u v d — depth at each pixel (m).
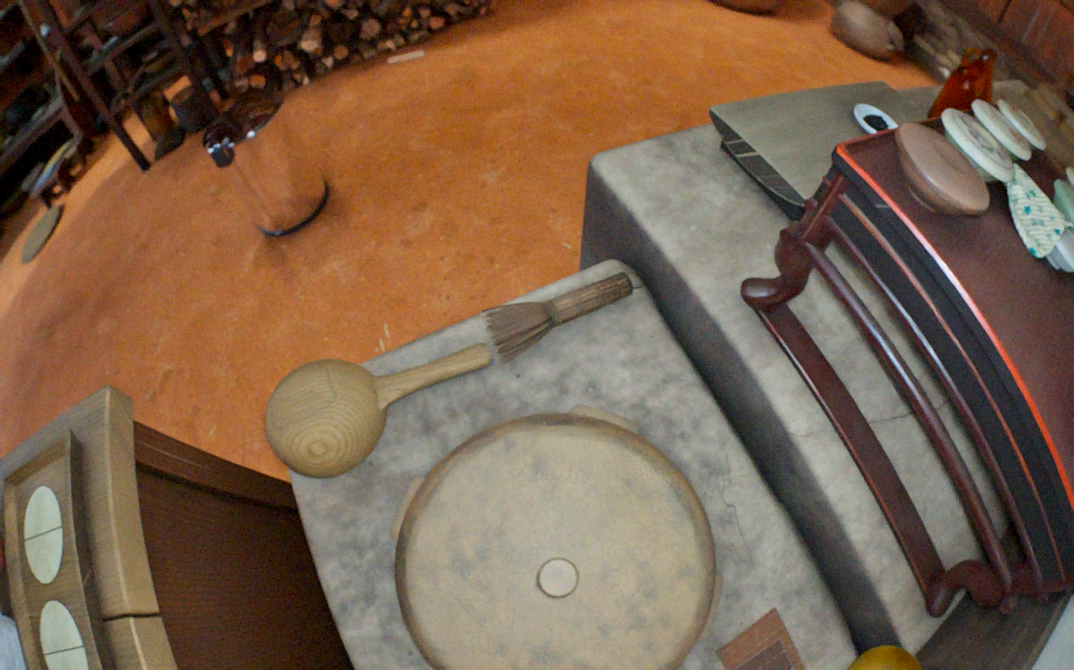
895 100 0.626
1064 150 0.552
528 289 1.036
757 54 1.666
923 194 0.255
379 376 0.522
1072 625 0.121
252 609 0.355
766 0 1.792
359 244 1.113
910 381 0.302
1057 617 0.145
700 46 1.664
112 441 0.246
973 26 1.364
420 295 1.032
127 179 1.383
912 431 0.416
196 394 0.903
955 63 1.620
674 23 1.784
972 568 0.262
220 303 1.033
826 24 2.011
